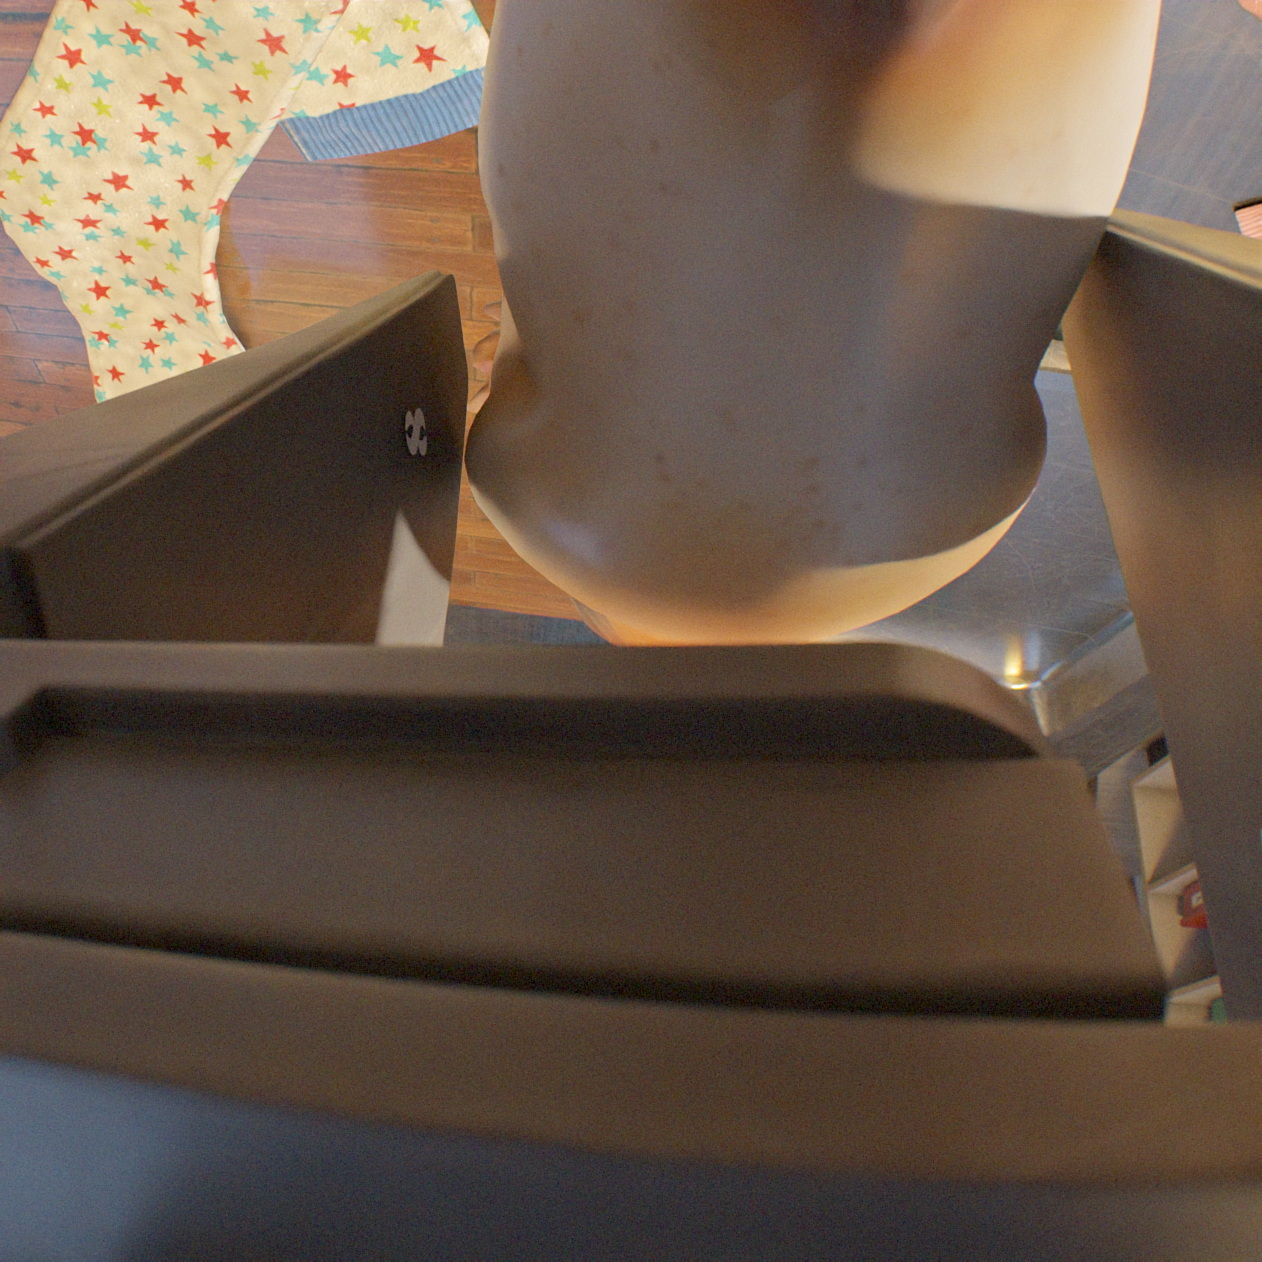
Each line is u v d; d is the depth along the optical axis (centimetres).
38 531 5.3
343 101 34.1
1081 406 9.2
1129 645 49.6
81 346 48.8
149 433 6.6
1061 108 6.4
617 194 7.8
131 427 6.8
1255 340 6.0
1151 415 7.6
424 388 10.0
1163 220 7.9
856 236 6.9
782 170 6.7
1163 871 249.1
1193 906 232.3
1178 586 7.3
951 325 7.4
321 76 33.6
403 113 34.0
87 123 36.9
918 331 7.4
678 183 7.3
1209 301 6.5
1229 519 6.5
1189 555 7.1
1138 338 7.7
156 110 35.9
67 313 47.0
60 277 43.9
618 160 7.7
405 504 9.4
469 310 41.8
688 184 7.3
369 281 41.6
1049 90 6.2
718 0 6.1
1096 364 8.7
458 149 35.6
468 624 64.1
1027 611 51.4
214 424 6.7
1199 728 7.1
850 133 6.3
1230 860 6.6
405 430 9.5
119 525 5.7
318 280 42.1
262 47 31.9
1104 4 5.9
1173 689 7.5
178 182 38.4
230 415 6.9
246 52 32.3
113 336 46.4
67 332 48.1
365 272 41.3
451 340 11.0
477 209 37.6
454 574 59.2
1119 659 50.3
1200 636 7.0
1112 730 60.3
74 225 41.0
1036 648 54.1
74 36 34.1
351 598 8.3
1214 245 6.9
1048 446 41.5
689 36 6.5
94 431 6.8
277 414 7.4
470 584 59.8
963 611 52.5
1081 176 7.0
